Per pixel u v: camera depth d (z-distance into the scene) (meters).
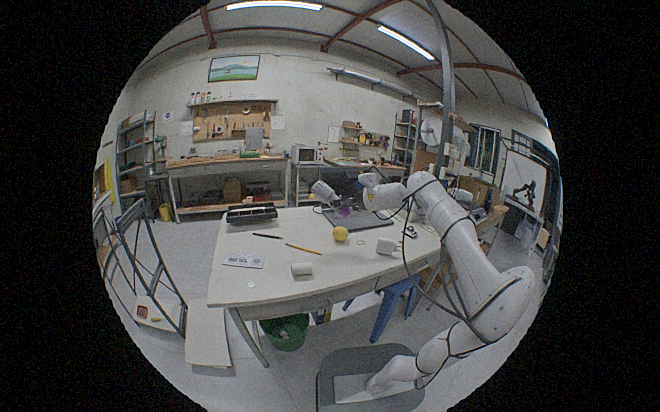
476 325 0.125
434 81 2.928
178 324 0.662
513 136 1.936
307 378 0.660
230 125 2.315
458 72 1.989
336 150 3.218
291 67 2.299
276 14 1.214
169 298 0.901
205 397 0.275
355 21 1.337
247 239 0.667
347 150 3.285
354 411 0.320
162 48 0.689
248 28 1.434
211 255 1.547
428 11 0.671
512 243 2.057
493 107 2.325
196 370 0.467
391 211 1.076
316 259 0.604
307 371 0.707
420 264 0.766
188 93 1.784
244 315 0.467
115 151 1.077
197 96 1.783
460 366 0.551
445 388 0.418
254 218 0.747
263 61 2.080
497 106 2.196
